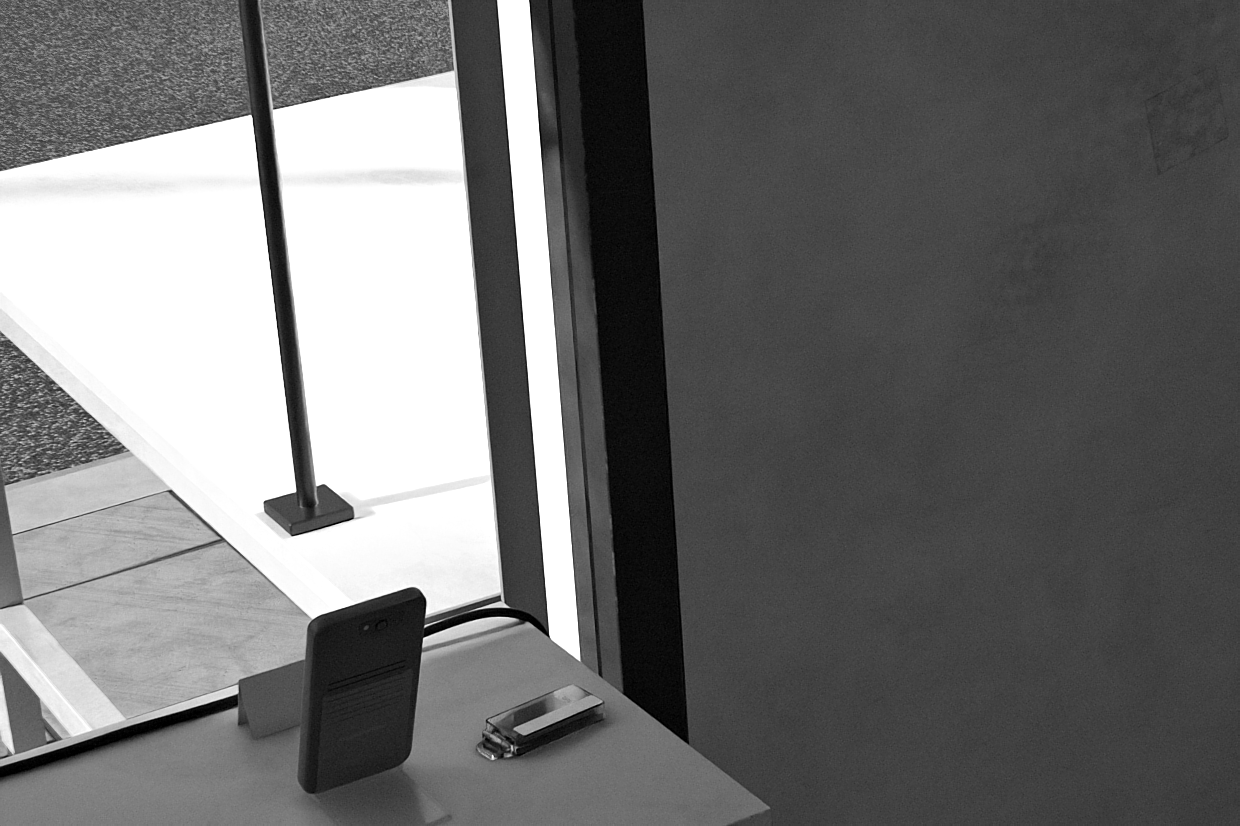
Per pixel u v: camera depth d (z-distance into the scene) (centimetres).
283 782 172.0
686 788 168.7
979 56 201.3
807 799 215.4
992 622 219.2
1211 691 234.1
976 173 204.5
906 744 218.7
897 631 214.6
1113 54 207.4
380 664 165.0
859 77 196.7
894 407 207.5
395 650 164.9
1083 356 215.2
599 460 197.0
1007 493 215.7
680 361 196.7
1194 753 235.5
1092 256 212.5
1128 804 233.4
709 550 203.2
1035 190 207.7
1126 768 231.9
